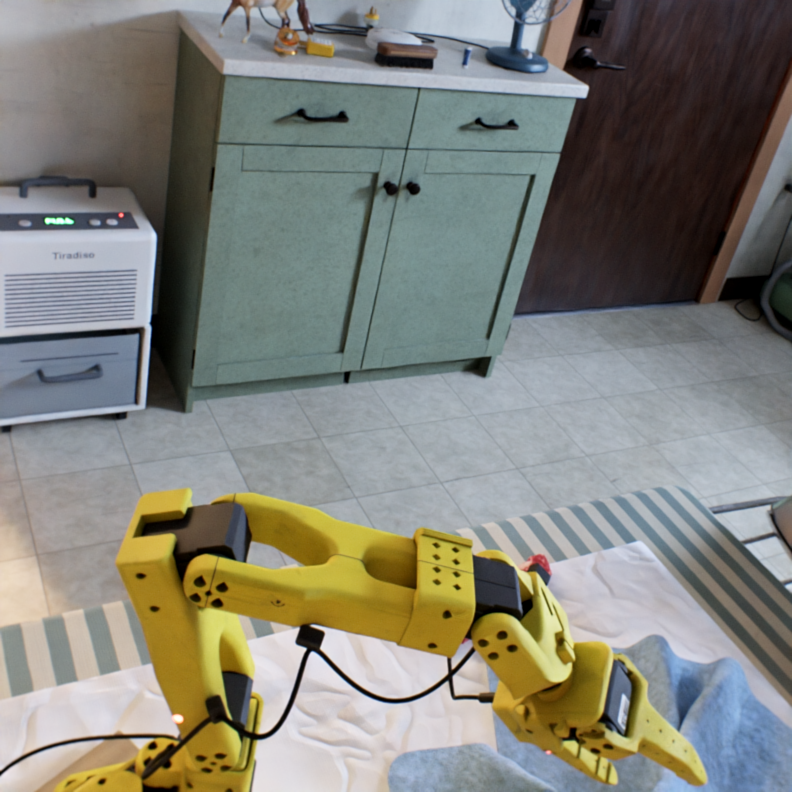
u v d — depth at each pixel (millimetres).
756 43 3015
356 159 2154
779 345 3414
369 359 2497
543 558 834
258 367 2337
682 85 2960
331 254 2271
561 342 3072
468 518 2227
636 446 2646
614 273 3276
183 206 2217
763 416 2947
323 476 2242
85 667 654
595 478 2474
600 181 3012
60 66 2063
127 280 2036
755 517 2481
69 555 1869
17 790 569
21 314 1963
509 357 2915
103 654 666
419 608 432
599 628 789
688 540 920
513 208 2468
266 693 665
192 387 2299
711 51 2942
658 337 3256
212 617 466
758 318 3557
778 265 3706
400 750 649
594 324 3234
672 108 2992
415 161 2233
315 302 2325
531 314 3186
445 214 2371
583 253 3150
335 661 701
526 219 2497
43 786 565
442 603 434
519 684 457
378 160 2183
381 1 2336
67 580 1815
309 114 2038
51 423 2191
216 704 447
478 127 2267
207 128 2019
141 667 662
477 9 2475
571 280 3192
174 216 2290
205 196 2064
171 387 2409
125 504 2021
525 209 2481
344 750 640
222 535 431
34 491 1996
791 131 3320
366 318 2417
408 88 2119
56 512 1959
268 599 420
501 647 444
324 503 2162
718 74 3008
